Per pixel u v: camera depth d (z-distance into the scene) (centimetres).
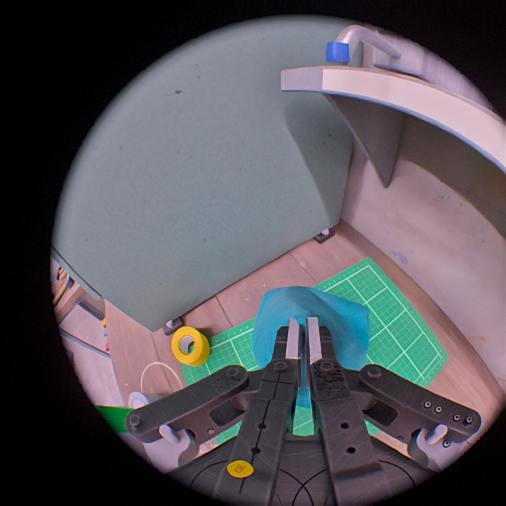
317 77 7.4
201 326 25.3
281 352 8.3
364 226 35.7
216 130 12.1
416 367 21.3
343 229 37.6
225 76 8.4
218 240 21.1
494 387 15.1
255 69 9.1
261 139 15.6
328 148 21.5
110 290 13.1
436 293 27.4
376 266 31.9
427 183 20.2
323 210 30.4
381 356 22.9
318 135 19.0
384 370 6.2
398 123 16.4
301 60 10.0
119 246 12.0
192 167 13.2
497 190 11.2
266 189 20.6
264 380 6.0
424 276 28.5
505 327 14.7
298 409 18.8
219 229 20.1
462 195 16.3
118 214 10.3
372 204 31.1
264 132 15.1
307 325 9.9
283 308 14.8
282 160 19.0
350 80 6.2
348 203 36.0
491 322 17.6
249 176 18.0
